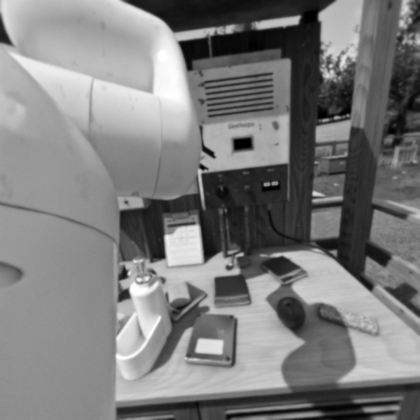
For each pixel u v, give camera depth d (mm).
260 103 579
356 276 1077
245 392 374
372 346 420
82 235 51
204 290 648
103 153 119
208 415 418
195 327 496
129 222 834
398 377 364
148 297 442
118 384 405
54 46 152
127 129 121
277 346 443
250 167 638
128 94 128
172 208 815
